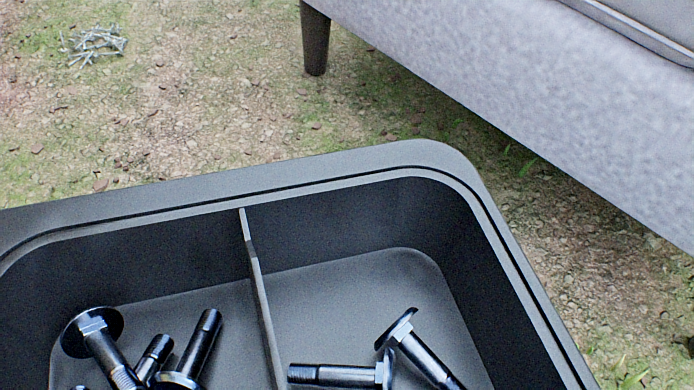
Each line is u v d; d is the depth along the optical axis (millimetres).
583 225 777
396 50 717
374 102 919
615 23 505
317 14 847
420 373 394
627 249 753
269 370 371
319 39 886
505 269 355
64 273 371
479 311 395
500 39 585
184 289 422
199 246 392
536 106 595
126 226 360
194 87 916
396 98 929
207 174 391
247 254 365
